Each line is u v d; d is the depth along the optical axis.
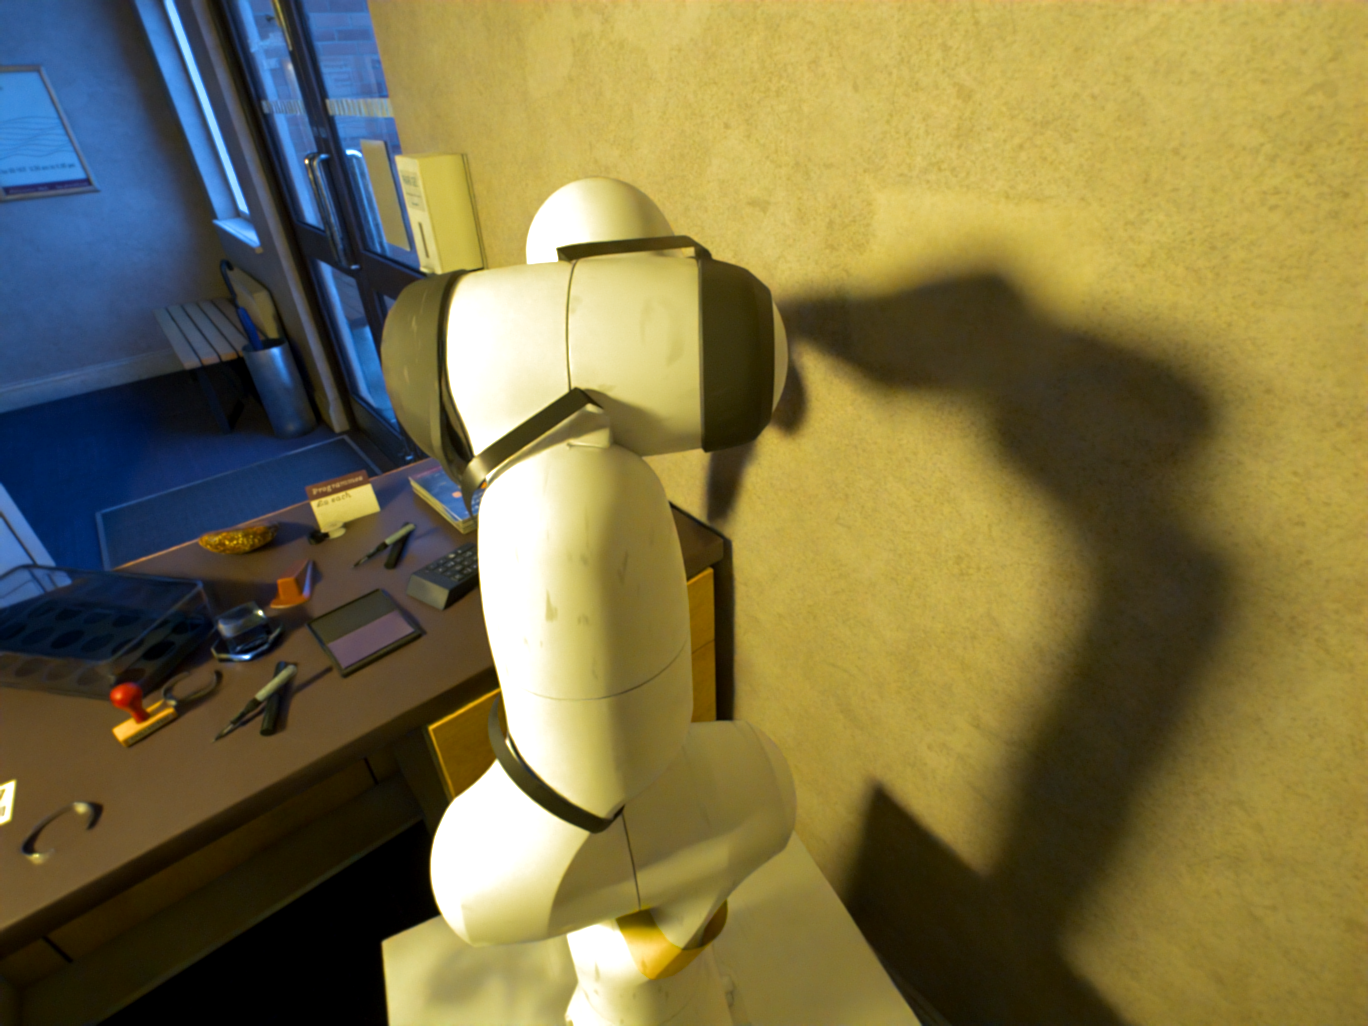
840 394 0.827
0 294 3.889
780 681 1.172
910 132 0.640
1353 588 0.509
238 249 3.985
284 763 0.777
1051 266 0.588
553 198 0.414
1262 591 0.556
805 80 0.705
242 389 4.206
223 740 0.809
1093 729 0.727
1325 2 0.413
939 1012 1.173
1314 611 0.533
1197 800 0.666
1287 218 0.461
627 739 0.356
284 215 3.031
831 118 0.698
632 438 0.353
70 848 0.701
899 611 0.887
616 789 0.375
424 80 1.365
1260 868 0.643
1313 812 0.588
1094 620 0.680
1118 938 0.807
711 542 1.099
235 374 4.437
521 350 0.330
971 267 0.643
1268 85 0.445
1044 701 0.763
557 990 0.691
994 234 0.615
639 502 0.312
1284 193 0.458
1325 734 0.559
